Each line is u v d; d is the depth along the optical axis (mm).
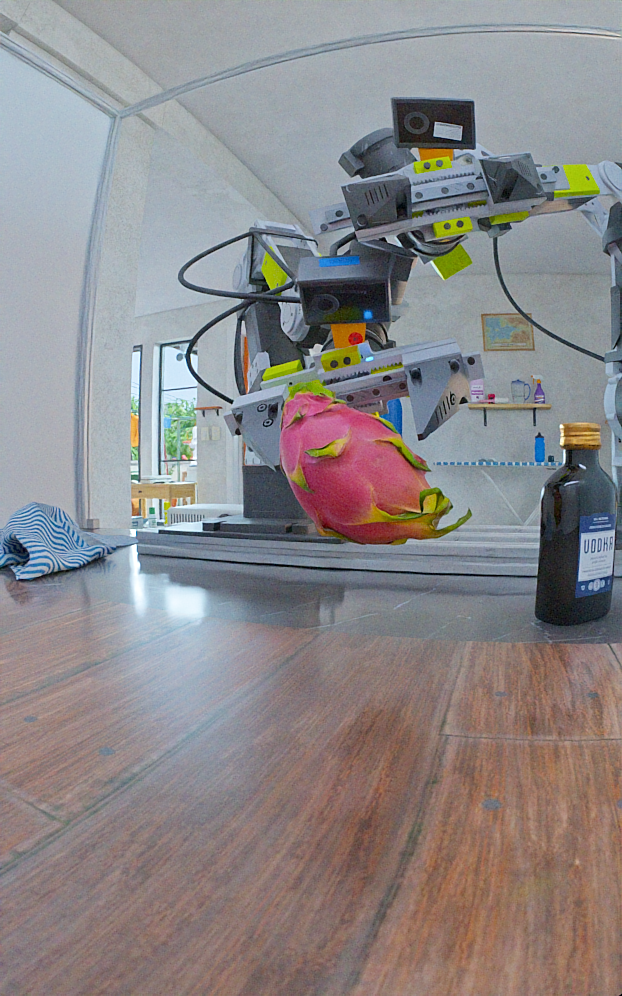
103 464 1527
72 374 902
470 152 408
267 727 202
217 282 4011
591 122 1564
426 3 1063
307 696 234
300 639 320
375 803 145
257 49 1351
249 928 89
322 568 564
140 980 68
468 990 64
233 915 94
